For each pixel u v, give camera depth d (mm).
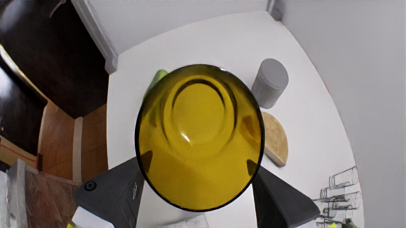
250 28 448
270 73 267
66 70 708
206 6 431
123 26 365
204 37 432
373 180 146
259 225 69
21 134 663
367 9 94
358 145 227
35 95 1061
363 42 149
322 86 349
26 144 765
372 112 162
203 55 400
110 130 325
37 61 433
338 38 238
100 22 300
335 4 199
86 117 1215
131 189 62
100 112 1226
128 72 396
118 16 329
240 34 434
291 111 322
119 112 344
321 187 240
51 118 1262
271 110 326
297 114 318
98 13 281
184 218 248
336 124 297
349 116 262
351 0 135
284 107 327
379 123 135
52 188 293
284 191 65
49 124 1223
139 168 76
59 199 316
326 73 333
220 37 429
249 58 391
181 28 458
